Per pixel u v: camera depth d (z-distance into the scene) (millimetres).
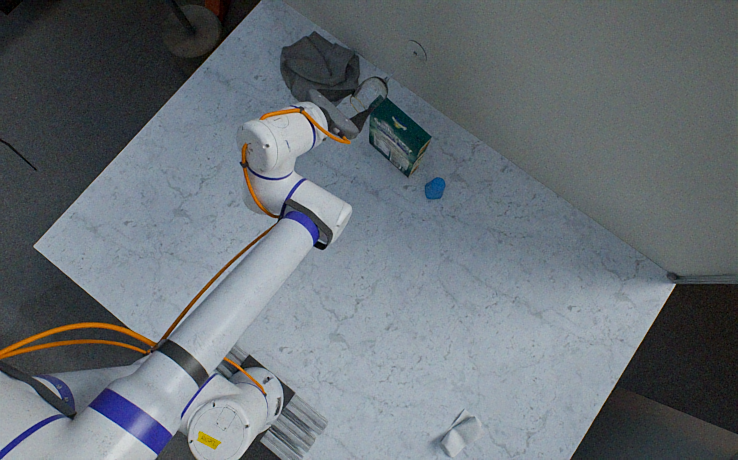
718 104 734
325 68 1438
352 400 1262
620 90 850
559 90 967
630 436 1622
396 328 1304
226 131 1416
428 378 1277
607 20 737
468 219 1373
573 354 1298
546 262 1351
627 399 1818
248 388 1076
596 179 1173
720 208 949
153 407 481
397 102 1446
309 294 1319
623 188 1126
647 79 786
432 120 1436
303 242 732
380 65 1443
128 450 452
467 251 1353
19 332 2003
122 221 1352
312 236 754
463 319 1312
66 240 1338
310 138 767
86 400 579
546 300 1328
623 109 888
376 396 1265
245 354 1266
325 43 1483
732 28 616
